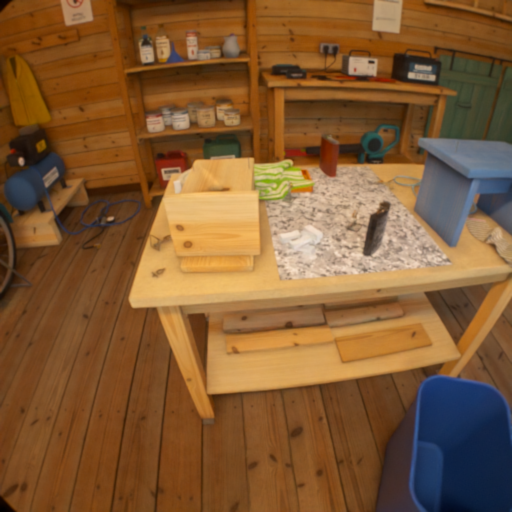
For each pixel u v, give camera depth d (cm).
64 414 100.2
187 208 58.9
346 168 106.7
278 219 80.3
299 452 92.8
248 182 66.5
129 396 109.3
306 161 220.0
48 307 144.1
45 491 77.4
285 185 90.0
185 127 193.3
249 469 88.6
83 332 132.3
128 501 78.5
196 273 64.5
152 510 77.0
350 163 217.3
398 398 106.1
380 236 66.8
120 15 165.4
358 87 163.9
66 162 222.5
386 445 92.5
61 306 144.9
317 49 193.2
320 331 106.6
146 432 97.6
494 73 200.0
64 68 179.8
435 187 72.2
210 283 62.1
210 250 65.1
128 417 101.7
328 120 226.2
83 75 185.4
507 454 55.7
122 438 96.1
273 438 97.0
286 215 81.9
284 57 195.4
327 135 94.7
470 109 220.6
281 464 89.8
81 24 164.4
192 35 171.4
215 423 101.4
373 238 64.7
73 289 155.0
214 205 58.6
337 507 78.0
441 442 87.9
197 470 88.0
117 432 96.8
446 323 132.8
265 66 198.3
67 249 184.2
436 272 63.1
